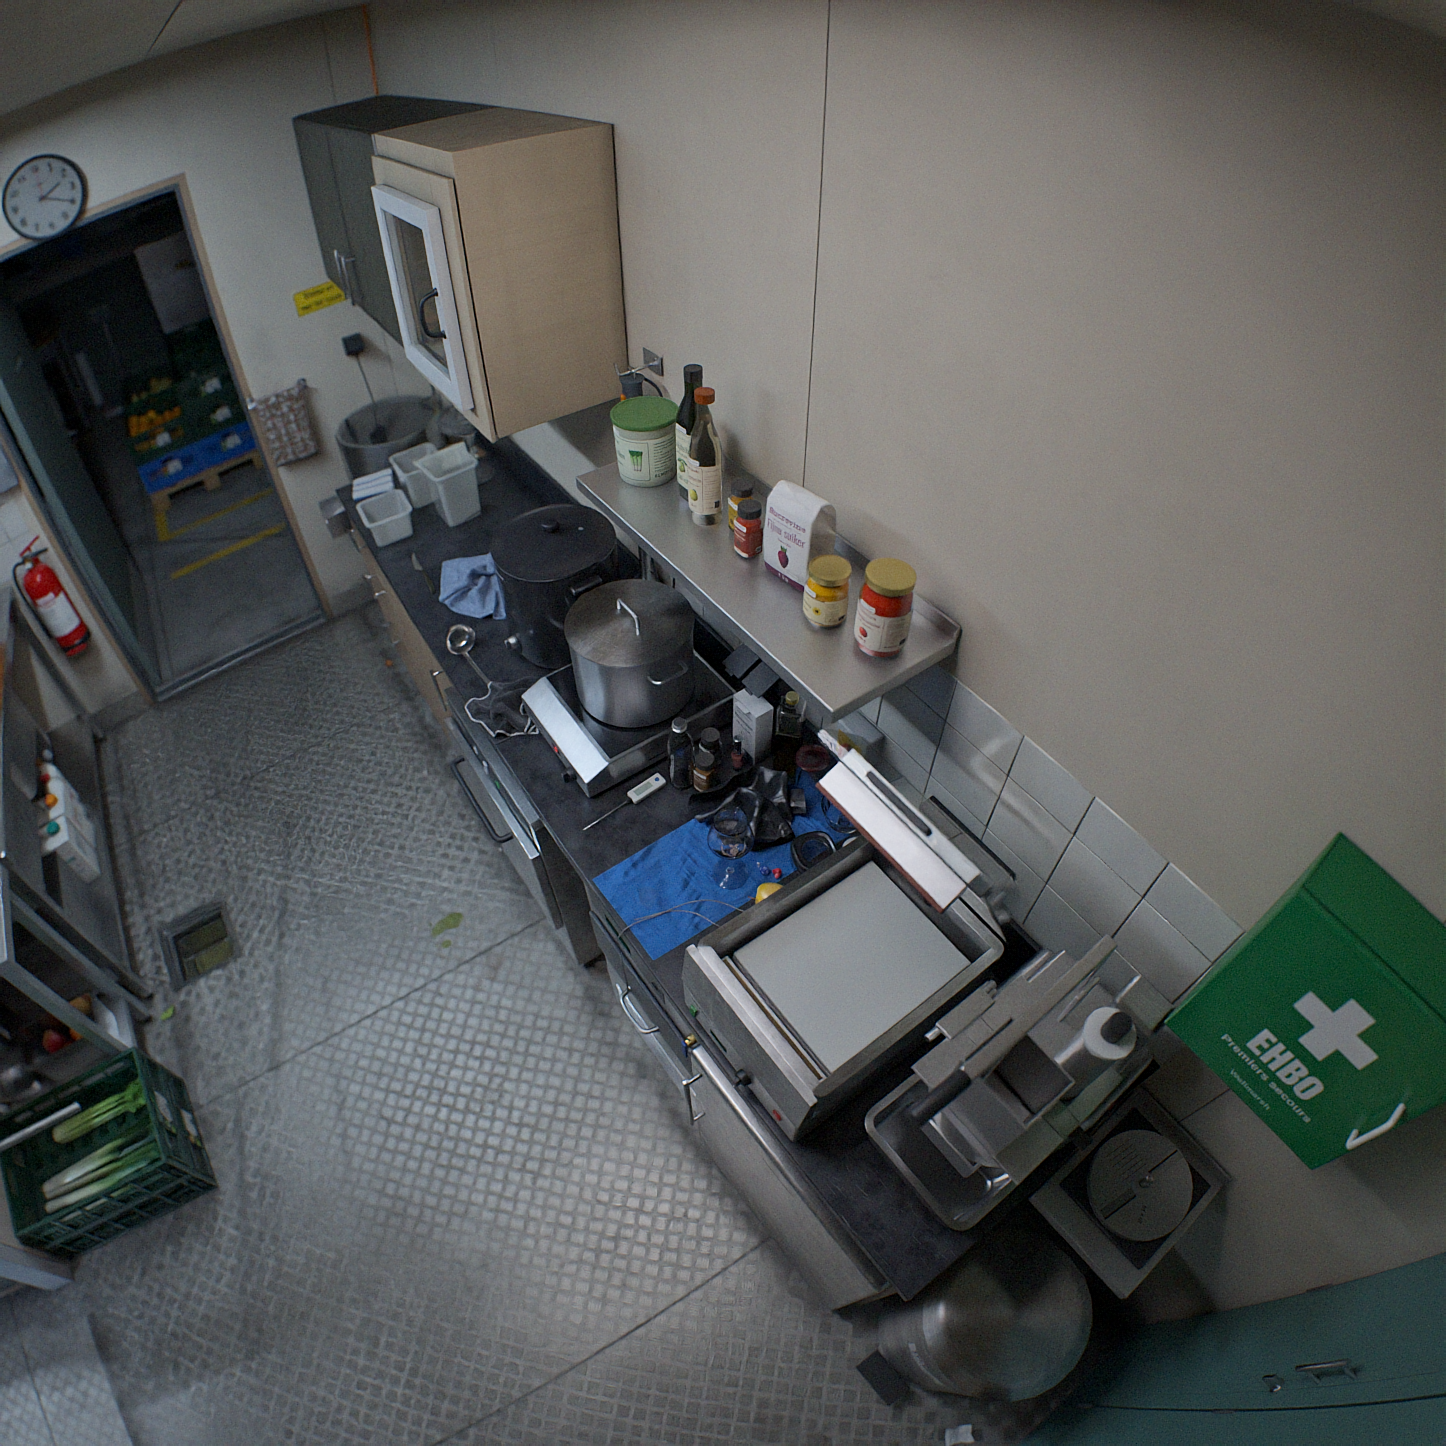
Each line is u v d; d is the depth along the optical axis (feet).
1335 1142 2.770
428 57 6.342
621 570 7.767
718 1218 6.769
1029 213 2.776
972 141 2.795
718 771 6.332
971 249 3.091
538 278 5.080
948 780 4.976
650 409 5.125
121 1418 4.900
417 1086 7.543
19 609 8.679
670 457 5.227
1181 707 3.273
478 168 4.346
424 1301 6.142
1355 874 2.622
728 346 4.851
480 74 5.710
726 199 4.178
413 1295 6.170
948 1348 4.363
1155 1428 3.634
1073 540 3.400
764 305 4.382
